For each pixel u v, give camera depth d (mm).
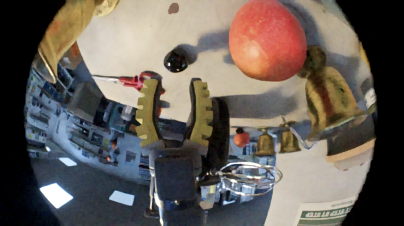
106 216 577
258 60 53
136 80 183
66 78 792
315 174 166
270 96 184
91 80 1314
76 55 384
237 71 145
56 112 1090
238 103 234
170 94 236
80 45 66
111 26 67
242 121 335
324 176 124
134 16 66
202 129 95
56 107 1065
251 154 2435
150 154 75
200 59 135
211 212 1786
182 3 60
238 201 1991
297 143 231
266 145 315
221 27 85
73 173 853
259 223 1065
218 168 168
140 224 842
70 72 853
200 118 99
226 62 133
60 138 1180
